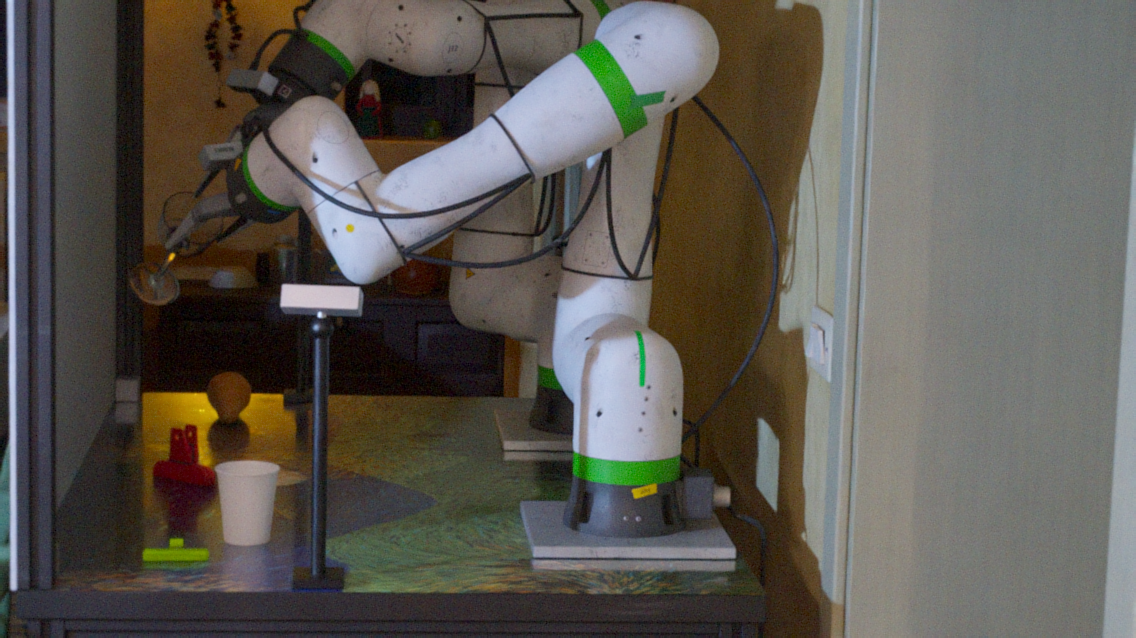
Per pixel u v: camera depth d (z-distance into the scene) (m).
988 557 2.970
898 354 2.922
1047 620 2.988
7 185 8.952
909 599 2.969
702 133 4.188
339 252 3.028
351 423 3.857
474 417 3.932
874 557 2.957
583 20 3.613
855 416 2.943
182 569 2.954
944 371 2.930
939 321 2.920
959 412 2.939
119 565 2.964
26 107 2.761
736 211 3.828
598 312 3.263
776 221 3.485
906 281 2.909
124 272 3.989
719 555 3.071
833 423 2.991
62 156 3.224
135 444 3.656
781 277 3.441
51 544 2.838
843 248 2.947
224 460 3.564
